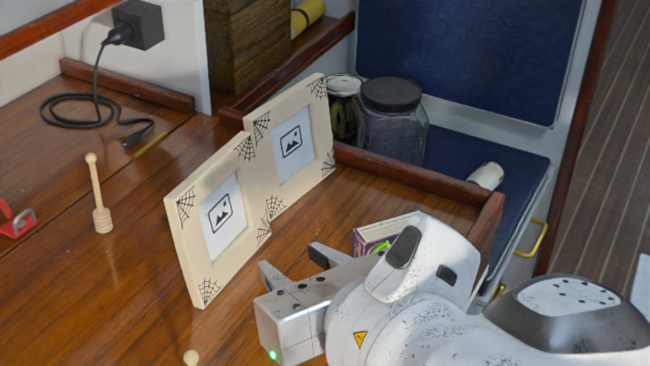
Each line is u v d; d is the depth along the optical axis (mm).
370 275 501
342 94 1485
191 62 1103
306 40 1731
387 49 1754
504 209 1510
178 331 786
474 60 1658
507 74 1638
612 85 2925
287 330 516
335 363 495
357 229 814
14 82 1159
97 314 803
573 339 430
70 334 779
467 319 465
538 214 1721
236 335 783
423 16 1662
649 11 3527
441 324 454
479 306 1382
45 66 1205
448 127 1846
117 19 1063
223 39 1445
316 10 1777
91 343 770
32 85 1193
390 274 492
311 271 864
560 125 1696
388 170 1005
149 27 1063
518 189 1566
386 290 483
